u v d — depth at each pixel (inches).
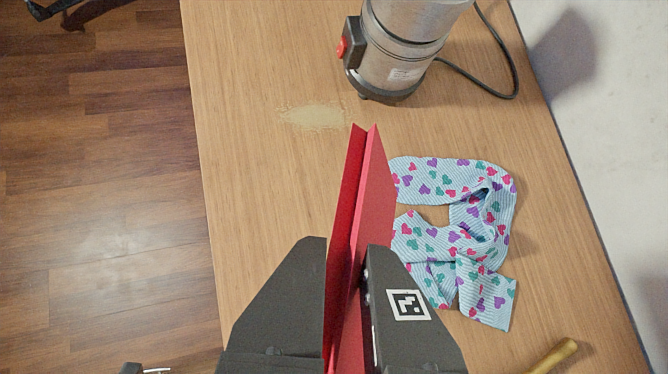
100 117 53.63
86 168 51.29
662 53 18.04
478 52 24.87
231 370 4.22
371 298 6.11
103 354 45.55
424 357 5.15
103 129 53.23
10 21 55.06
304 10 23.08
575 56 22.71
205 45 21.07
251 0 22.53
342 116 21.49
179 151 54.46
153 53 58.03
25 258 46.83
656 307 20.34
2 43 53.91
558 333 20.28
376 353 5.25
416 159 21.47
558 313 20.62
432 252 19.19
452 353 5.31
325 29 22.99
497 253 20.23
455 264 20.10
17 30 54.88
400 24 16.11
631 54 19.46
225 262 17.98
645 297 20.85
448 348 5.37
